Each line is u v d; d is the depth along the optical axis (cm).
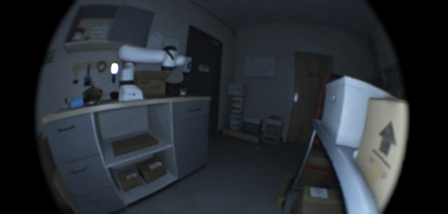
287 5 121.1
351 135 25.4
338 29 107.6
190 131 108.8
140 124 116.1
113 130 87.9
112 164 51.6
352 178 10.2
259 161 162.1
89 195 28.1
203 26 163.5
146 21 70.4
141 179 89.1
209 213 76.6
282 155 177.2
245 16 193.1
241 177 127.4
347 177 12.2
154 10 88.7
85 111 32.2
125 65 61.2
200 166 130.1
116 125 90.7
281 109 228.1
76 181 21.7
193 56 173.2
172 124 92.6
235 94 243.1
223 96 254.6
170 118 90.9
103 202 36.9
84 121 33.1
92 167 36.1
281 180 117.3
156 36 106.9
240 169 143.2
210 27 177.3
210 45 199.1
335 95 36.1
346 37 101.1
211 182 116.9
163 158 113.9
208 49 197.4
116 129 91.0
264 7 147.9
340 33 108.3
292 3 110.2
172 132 93.7
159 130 107.2
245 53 251.8
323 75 168.0
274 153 185.2
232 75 271.2
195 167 122.8
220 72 230.2
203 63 195.4
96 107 38.4
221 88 243.1
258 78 246.2
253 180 121.5
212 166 147.2
